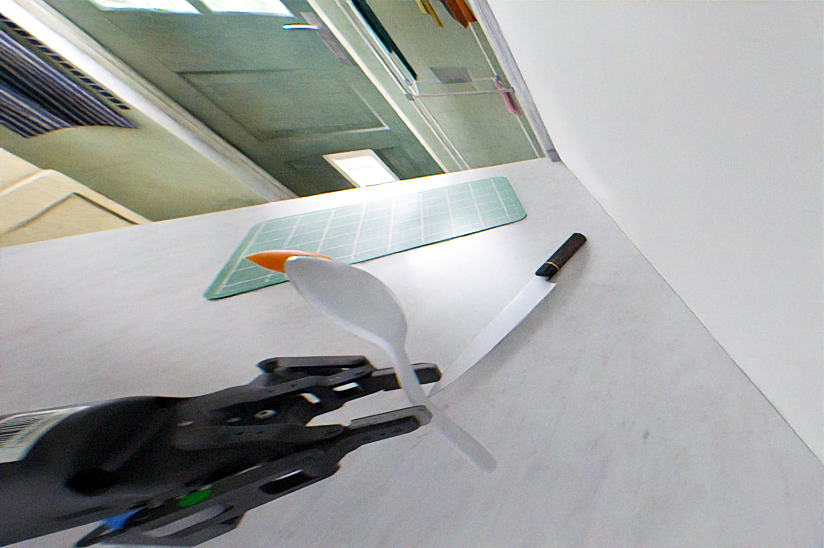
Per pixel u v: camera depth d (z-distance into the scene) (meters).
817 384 0.209
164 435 0.168
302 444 0.190
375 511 0.236
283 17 1.424
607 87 0.271
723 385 0.329
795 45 0.103
